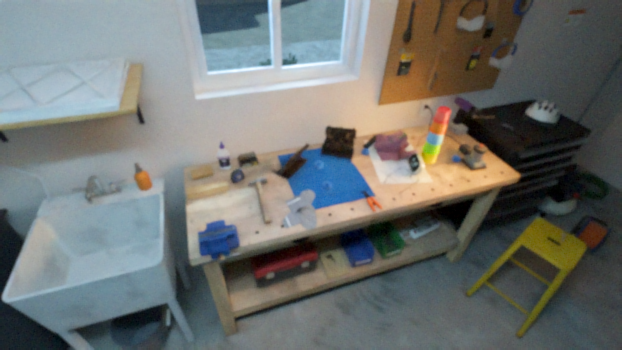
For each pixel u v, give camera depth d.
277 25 1.547
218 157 1.718
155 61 1.396
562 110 2.665
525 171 2.095
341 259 2.079
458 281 2.275
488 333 1.999
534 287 2.257
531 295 2.208
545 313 2.111
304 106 1.796
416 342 1.943
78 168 1.584
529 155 1.950
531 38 2.045
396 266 2.160
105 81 1.179
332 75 1.835
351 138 1.869
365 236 2.118
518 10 1.796
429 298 2.168
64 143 1.486
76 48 1.270
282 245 1.563
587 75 2.481
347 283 2.235
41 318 1.322
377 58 1.759
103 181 1.674
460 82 2.047
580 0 1.983
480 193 1.892
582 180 3.197
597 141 3.204
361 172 1.787
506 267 2.378
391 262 2.095
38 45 1.224
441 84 2.003
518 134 2.038
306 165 1.813
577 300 2.190
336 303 2.119
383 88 1.872
